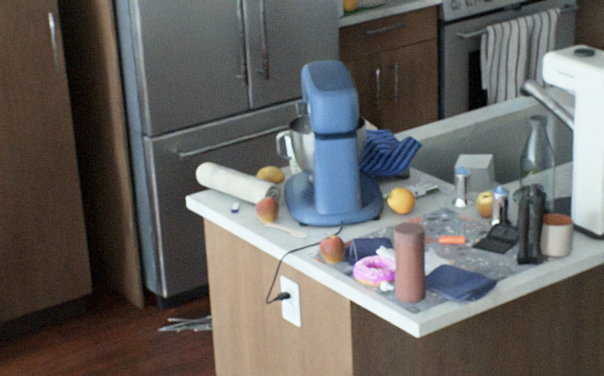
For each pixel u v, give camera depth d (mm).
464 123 3963
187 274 4853
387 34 5331
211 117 4720
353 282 2999
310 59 4910
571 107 4055
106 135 4793
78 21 4734
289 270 3241
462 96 5620
